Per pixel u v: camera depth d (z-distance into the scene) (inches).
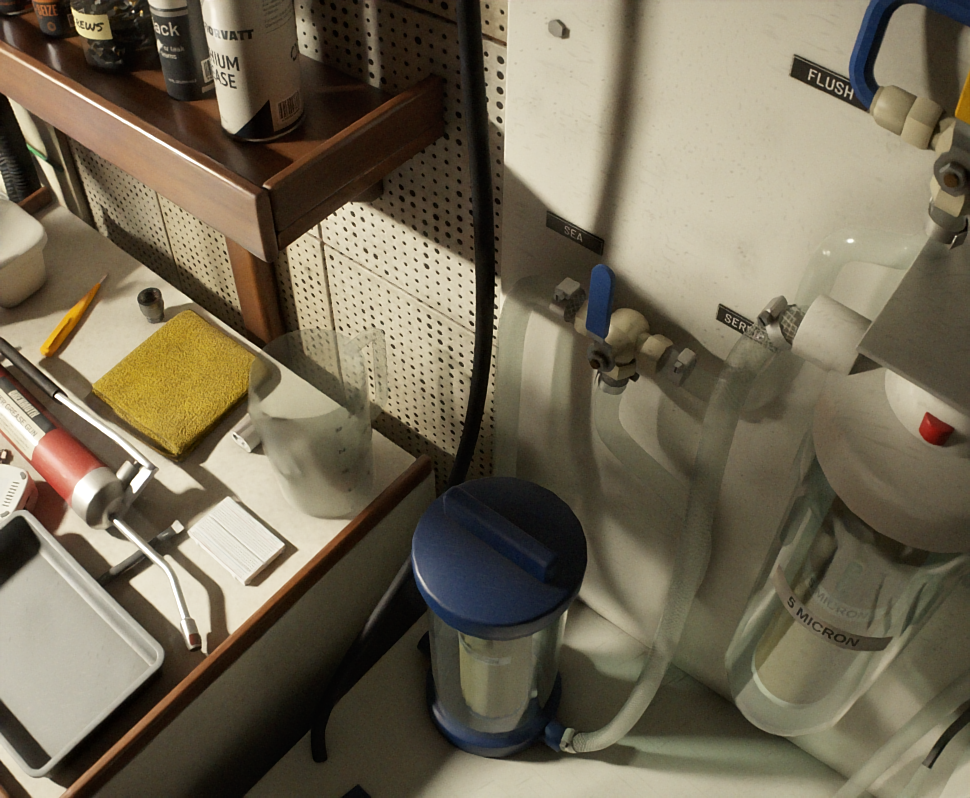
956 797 24.42
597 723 37.86
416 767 36.67
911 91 18.13
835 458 17.92
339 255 38.28
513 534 28.52
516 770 36.64
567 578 28.97
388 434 45.12
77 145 48.97
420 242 34.17
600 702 38.43
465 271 33.52
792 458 27.31
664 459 31.33
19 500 36.88
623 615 39.51
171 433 39.57
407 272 35.87
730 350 26.37
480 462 41.09
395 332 39.08
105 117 27.48
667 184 24.20
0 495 36.98
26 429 37.97
